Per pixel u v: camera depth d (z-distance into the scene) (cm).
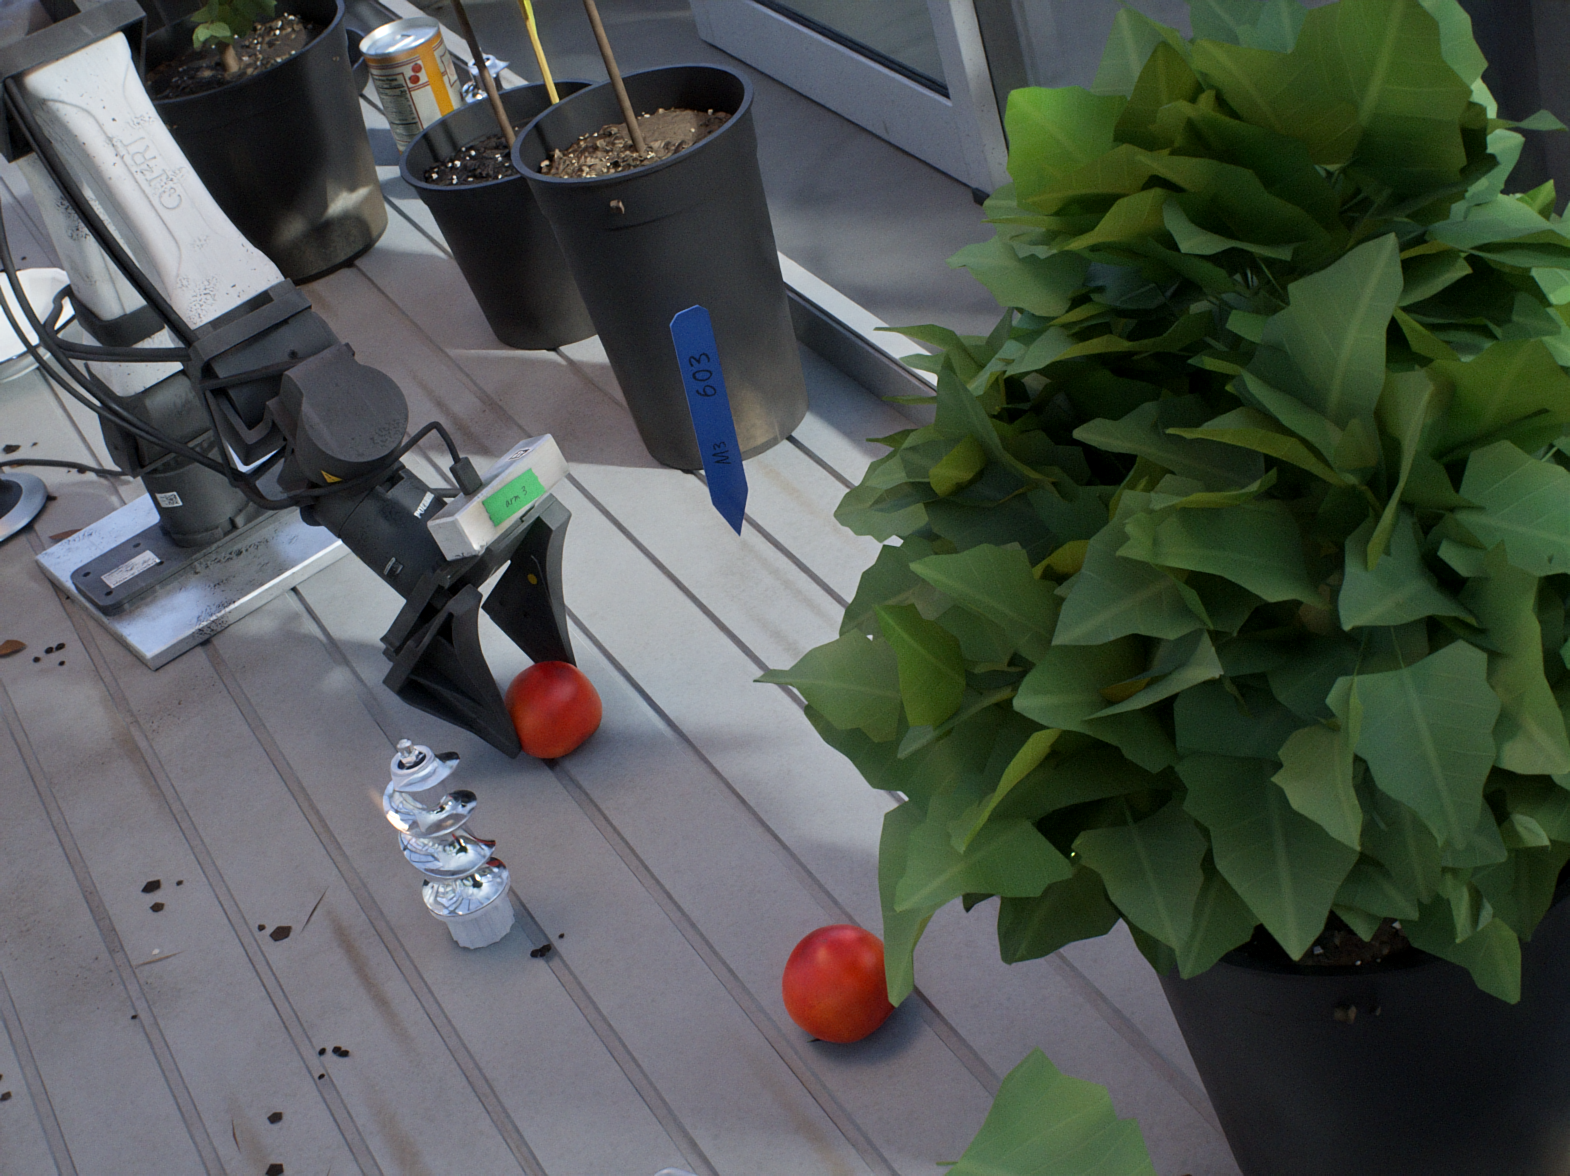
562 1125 120.6
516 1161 119.5
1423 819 73.4
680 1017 124.7
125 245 156.7
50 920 144.9
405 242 209.9
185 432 166.1
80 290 159.7
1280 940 77.3
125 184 141.1
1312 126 81.1
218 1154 125.2
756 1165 115.3
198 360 139.5
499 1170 119.3
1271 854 78.5
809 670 86.8
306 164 202.4
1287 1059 95.1
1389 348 81.3
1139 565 79.2
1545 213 89.5
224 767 153.1
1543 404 78.2
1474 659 73.4
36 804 155.1
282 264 206.6
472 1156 120.5
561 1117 121.1
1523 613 74.2
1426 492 78.1
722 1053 121.8
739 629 150.9
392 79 217.6
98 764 157.0
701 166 154.1
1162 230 82.4
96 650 169.2
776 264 163.4
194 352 139.4
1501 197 85.1
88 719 161.6
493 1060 125.6
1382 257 75.6
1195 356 83.4
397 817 128.5
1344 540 80.6
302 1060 129.4
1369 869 82.3
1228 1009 95.0
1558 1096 98.4
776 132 395.8
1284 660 78.8
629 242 156.1
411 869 140.0
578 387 181.2
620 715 146.9
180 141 199.4
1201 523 78.3
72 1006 137.9
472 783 145.2
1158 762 80.0
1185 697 81.2
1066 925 86.3
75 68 141.4
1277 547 78.7
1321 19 80.6
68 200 138.6
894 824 88.4
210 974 137.1
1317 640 79.5
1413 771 73.7
